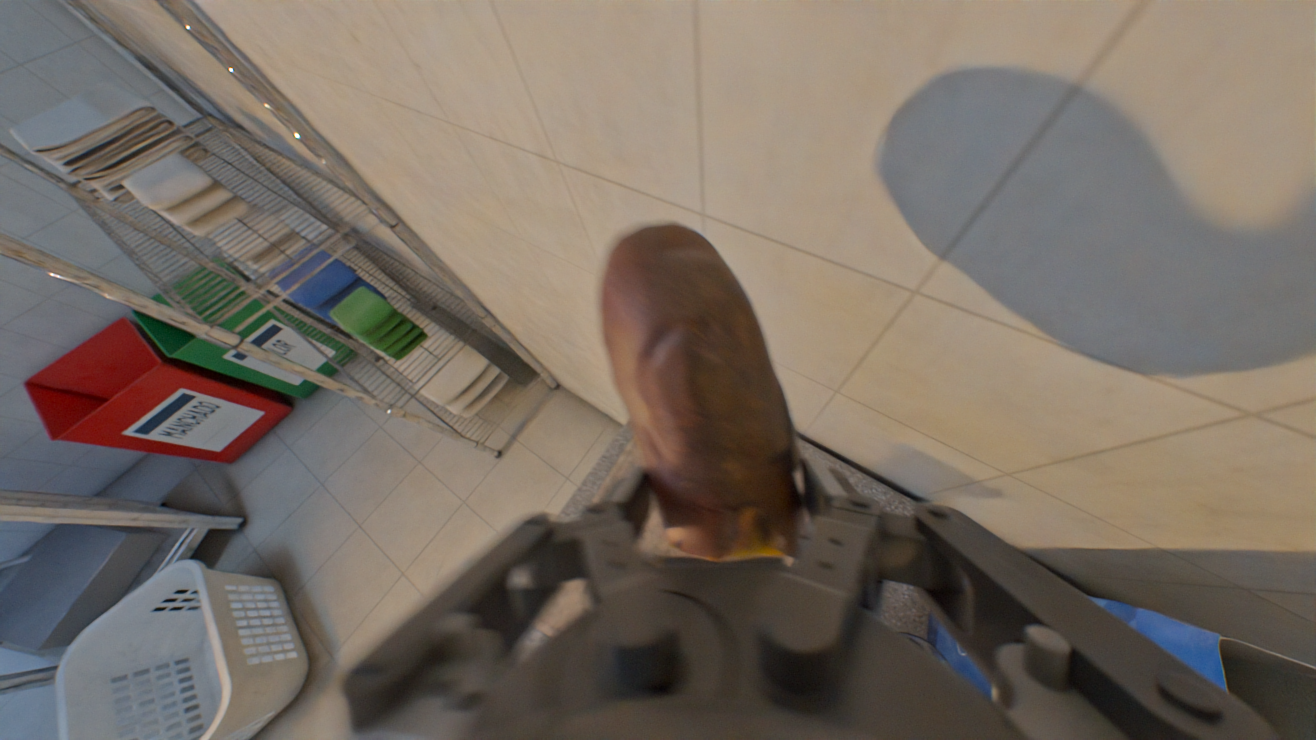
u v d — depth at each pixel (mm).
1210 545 233
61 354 1314
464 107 314
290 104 582
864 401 327
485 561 90
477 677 66
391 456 1495
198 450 1433
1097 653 52
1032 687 55
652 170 247
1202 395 165
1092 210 136
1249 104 100
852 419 366
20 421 1307
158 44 765
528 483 1387
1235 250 123
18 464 1346
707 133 201
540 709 53
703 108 191
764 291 283
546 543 105
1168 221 127
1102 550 303
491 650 72
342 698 57
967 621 81
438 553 1299
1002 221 155
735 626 64
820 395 364
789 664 50
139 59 902
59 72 1088
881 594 94
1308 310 125
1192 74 101
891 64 135
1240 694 211
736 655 59
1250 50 94
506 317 1014
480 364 1270
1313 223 110
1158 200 124
